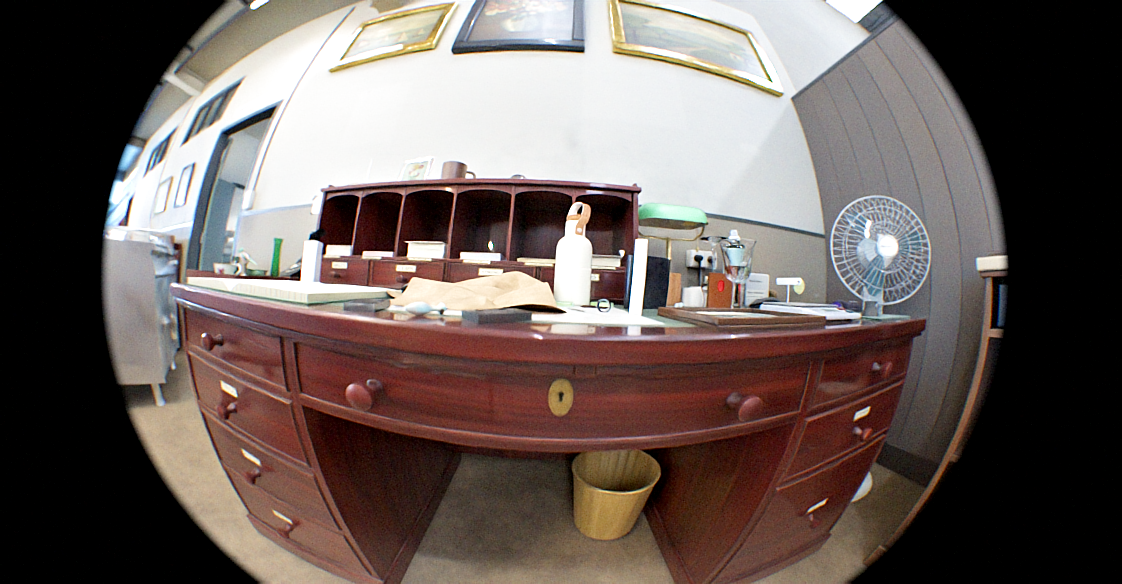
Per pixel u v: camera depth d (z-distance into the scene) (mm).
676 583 297
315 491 234
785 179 1053
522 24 1033
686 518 414
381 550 279
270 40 1021
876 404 259
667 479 565
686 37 1055
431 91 1028
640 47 1015
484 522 563
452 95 1029
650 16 1058
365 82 1024
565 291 580
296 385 242
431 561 366
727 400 252
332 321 222
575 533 539
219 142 1014
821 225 1051
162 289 531
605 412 250
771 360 239
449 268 680
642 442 250
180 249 921
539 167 1023
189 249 962
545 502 688
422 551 394
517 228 813
